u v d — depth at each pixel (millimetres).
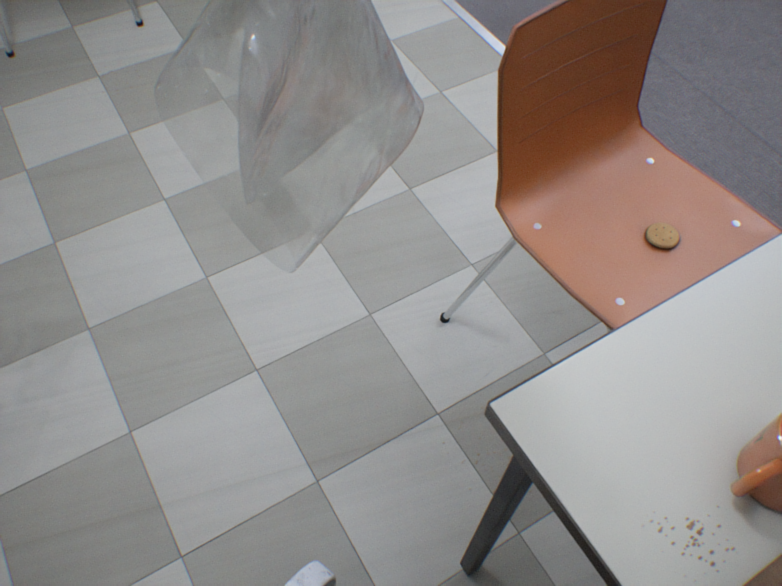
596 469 694
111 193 1870
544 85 1156
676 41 2325
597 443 710
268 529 1369
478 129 2048
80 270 1720
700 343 781
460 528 1379
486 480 1437
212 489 1412
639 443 710
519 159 1232
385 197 1884
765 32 2371
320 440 1479
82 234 1786
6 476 1415
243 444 1469
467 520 1389
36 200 1850
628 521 664
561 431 716
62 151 1957
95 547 1340
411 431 1496
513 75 1080
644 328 791
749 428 723
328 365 1584
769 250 862
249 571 1322
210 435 1479
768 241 871
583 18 1110
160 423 1492
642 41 1232
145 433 1478
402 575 1325
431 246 1790
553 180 1302
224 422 1497
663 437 715
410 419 1512
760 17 2422
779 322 800
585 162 1332
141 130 2014
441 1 2424
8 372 1553
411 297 1697
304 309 1669
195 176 1912
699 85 2193
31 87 2114
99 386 1539
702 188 1301
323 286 1710
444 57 2241
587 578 1329
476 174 1942
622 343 779
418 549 1354
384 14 2370
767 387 751
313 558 1339
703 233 1239
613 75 1256
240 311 1662
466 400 1541
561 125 1258
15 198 1852
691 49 2301
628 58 1246
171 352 1593
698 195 1292
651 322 796
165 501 1395
